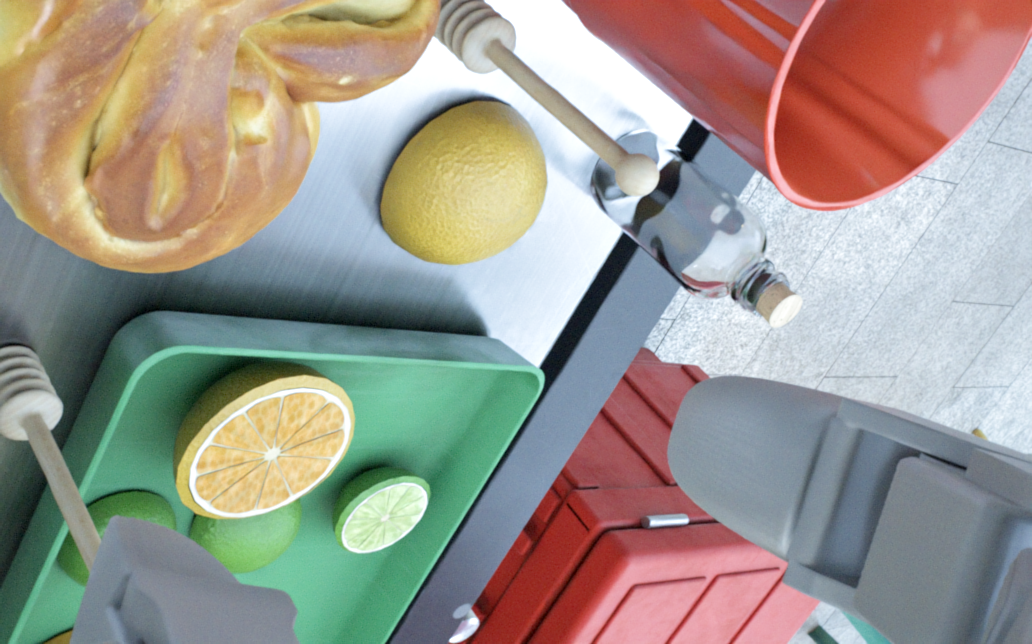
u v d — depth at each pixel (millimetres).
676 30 373
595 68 485
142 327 426
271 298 468
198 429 443
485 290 532
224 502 469
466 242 462
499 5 440
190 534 516
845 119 429
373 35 362
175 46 329
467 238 461
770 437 173
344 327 488
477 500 641
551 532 1671
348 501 536
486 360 517
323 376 462
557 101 388
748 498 174
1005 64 404
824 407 171
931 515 140
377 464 559
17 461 450
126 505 477
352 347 473
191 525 517
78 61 317
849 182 409
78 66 318
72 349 432
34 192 343
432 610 682
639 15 386
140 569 111
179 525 513
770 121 352
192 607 106
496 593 1747
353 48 358
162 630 101
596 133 376
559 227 533
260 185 365
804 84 442
